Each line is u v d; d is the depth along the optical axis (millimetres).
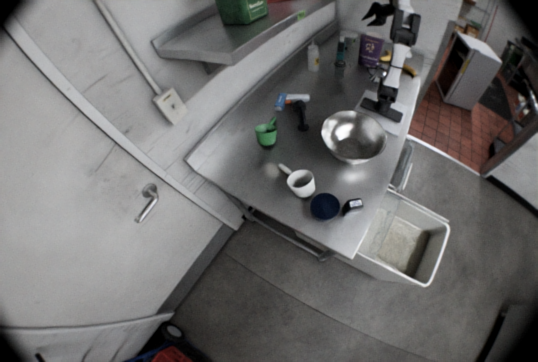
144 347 1163
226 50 354
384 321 1115
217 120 836
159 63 489
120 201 620
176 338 1141
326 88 952
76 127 389
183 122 691
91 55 320
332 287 1312
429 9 720
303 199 716
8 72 172
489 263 1057
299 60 1065
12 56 162
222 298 1391
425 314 1055
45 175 355
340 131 799
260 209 726
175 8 413
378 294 1220
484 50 1109
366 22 1086
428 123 1782
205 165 849
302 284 1360
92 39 298
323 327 1186
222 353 1181
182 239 1058
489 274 1015
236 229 1598
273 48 867
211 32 423
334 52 1105
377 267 836
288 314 1273
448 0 582
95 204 533
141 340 1092
